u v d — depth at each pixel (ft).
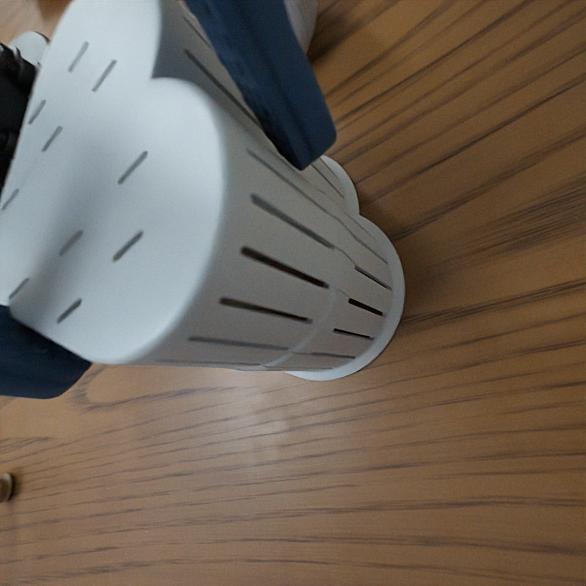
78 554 0.621
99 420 0.660
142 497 0.562
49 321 0.199
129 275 0.164
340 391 0.412
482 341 0.341
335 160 0.469
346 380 0.410
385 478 0.369
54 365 0.227
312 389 0.432
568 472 0.295
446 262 0.371
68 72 0.239
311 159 0.219
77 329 0.181
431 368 0.362
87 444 0.667
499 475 0.318
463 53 0.400
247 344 0.206
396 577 0.350
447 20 0.417
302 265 0.198
